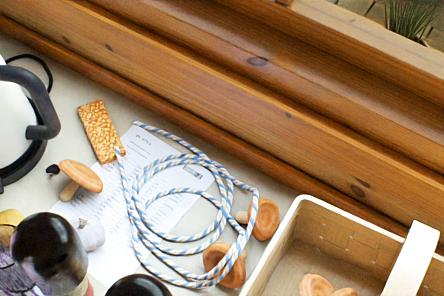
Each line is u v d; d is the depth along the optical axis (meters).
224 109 0.984
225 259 0.884
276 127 0.899
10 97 0.953
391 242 0.826
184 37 0.906
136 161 1.045
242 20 0.877
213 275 0.893
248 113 0.915
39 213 0.781
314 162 0.947
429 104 0.793
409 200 0.841
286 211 0.989
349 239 0.882
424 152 0.787
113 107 1.106
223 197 0.992
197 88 0.944
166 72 0.961
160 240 0.968
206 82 0.919
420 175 0.795
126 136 1.072
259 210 0.938
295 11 0.819
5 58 1.175
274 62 0.835
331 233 0.893
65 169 0.970
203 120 1.036
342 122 0.838
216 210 0.994
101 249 0.962
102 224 0.985
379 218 0.933
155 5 0.898
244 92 0.882
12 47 1.190
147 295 0.720
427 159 0.793
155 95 1.066
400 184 0.828
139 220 0.964
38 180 1.031
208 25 0.874
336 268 0.932
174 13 0.888
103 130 1.063
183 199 1.005
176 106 1.053
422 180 0.795
